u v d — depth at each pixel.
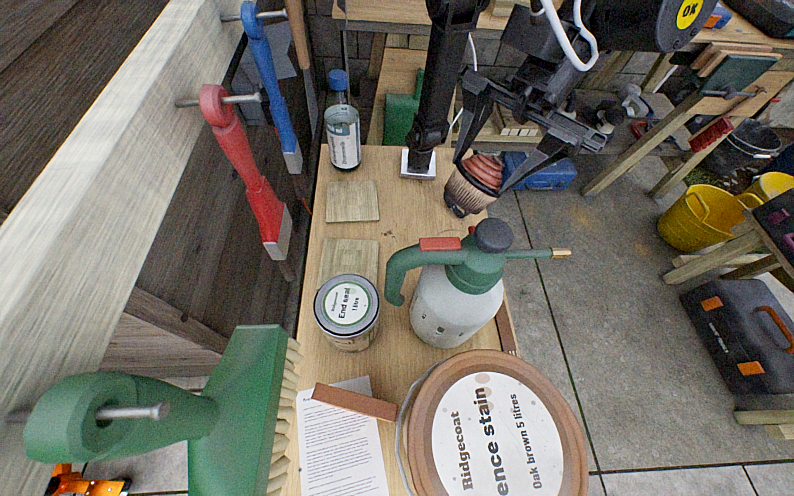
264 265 1.040
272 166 1.120
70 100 0.373
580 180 1.842
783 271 1.371
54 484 0.871
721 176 1.961
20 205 0.121
